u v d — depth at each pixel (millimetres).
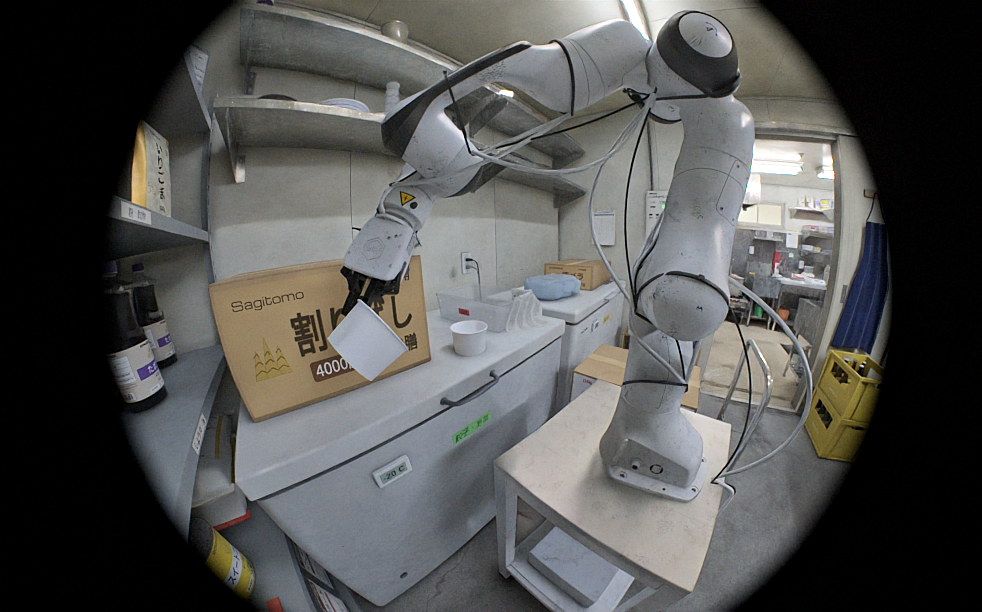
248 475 220
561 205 2064
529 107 1659
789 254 2318
